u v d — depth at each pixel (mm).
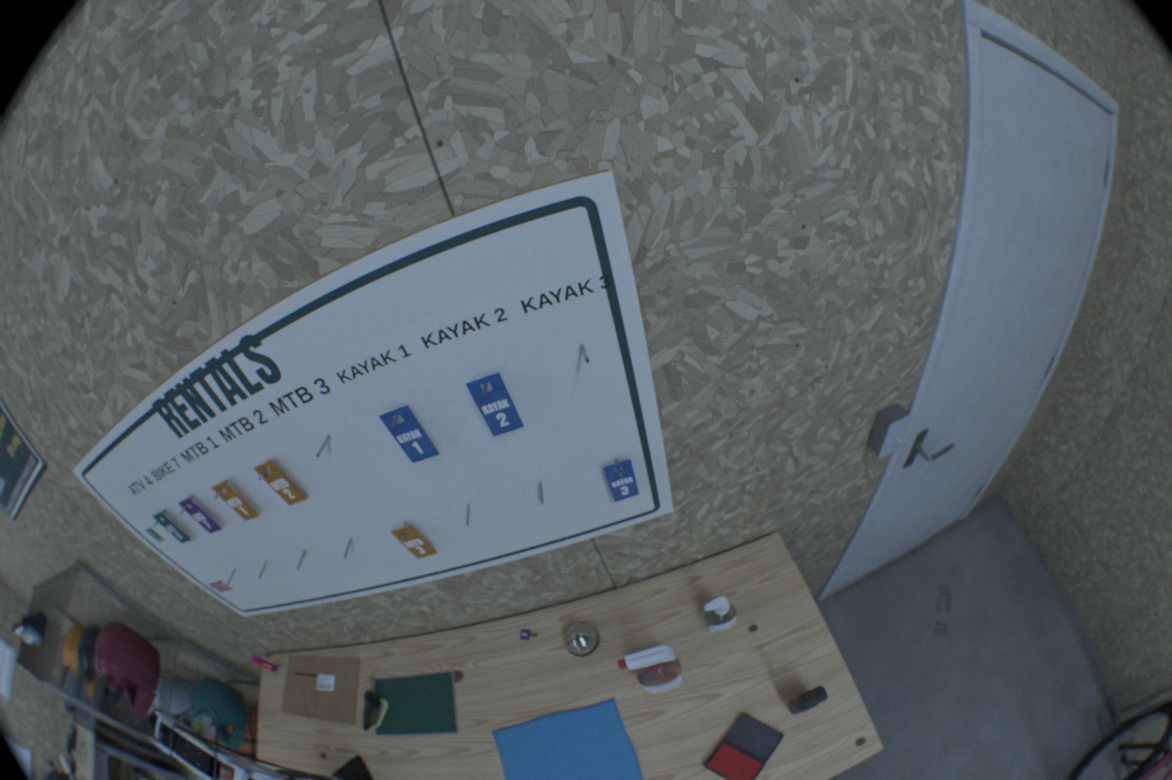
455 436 568
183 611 763
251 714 1417
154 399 375
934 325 666
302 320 399
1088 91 257
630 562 952
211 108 212
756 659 808
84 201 170
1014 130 384
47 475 336
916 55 312
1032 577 1308
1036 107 340
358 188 342
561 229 417
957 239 525
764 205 458
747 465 804
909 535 1517
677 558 995
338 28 219
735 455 773
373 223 372
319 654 974
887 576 1638
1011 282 642
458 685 883
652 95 349
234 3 139
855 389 735
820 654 773
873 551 1470
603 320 504
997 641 1199
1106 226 565
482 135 344
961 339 725
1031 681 978
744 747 671
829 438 819
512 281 444
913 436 933
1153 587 546
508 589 921
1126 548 758
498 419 536
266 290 375
